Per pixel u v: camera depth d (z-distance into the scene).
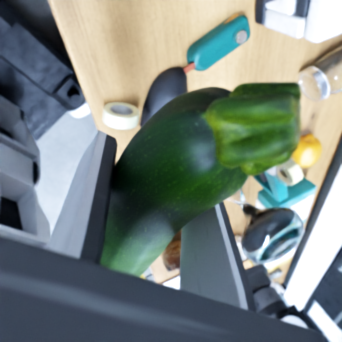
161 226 0.097
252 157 0.060
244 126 0.061
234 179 0.071
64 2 0.332
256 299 0.780
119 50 0.395
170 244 0.756
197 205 0.079
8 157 0.674
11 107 0.941
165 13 0.391
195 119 0.065
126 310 0.050
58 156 1.489
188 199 0.075
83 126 1.444
